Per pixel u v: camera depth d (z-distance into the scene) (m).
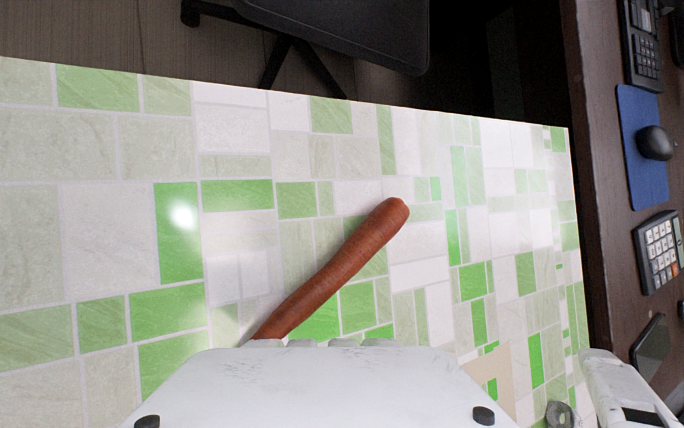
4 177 0.162
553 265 0.413
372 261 0.272
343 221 0.260
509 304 0.363
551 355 0.399
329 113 0.260
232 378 0.079
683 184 0.707
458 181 0.332
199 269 0.205
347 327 0.256
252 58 0.973
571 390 0.417
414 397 0.072
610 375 0.101
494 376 0.342
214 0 0.926
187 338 0.199
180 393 0.072
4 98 0.164
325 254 0.250
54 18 0.742
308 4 0.564
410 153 0.301
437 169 0.318
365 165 0.274
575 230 0.447
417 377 0.081
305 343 0.142
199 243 0.205
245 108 0.226
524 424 0.363
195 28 0.896
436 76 1.374
